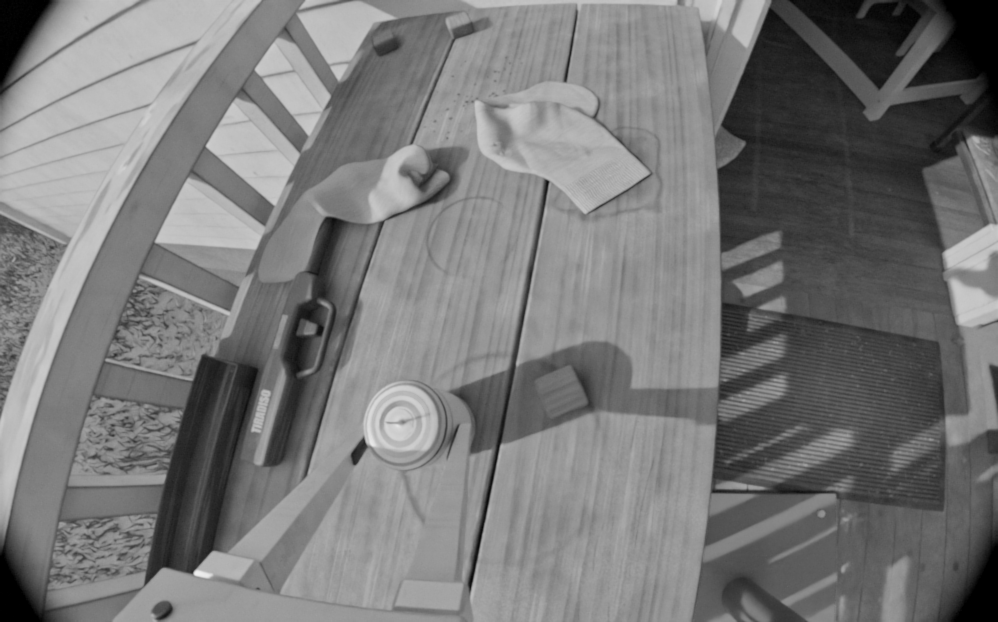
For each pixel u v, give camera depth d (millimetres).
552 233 294
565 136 320
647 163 300
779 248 1019
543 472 238
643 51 346
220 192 350
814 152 1097
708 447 223
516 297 282
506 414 274
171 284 313
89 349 232
